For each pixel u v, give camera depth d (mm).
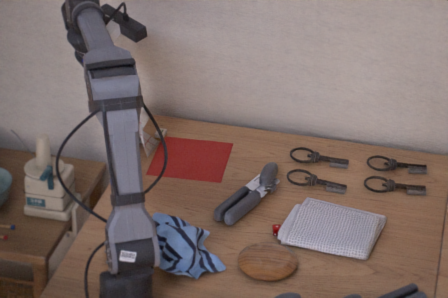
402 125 2529
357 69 2487
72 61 2616
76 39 2212
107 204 2299
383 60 2465
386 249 2211
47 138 2444
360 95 2515
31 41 2612
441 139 2527
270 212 2300
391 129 2539
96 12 2129
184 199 2326
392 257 2190
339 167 2454
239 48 2519
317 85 2524
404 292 2051
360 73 2490
